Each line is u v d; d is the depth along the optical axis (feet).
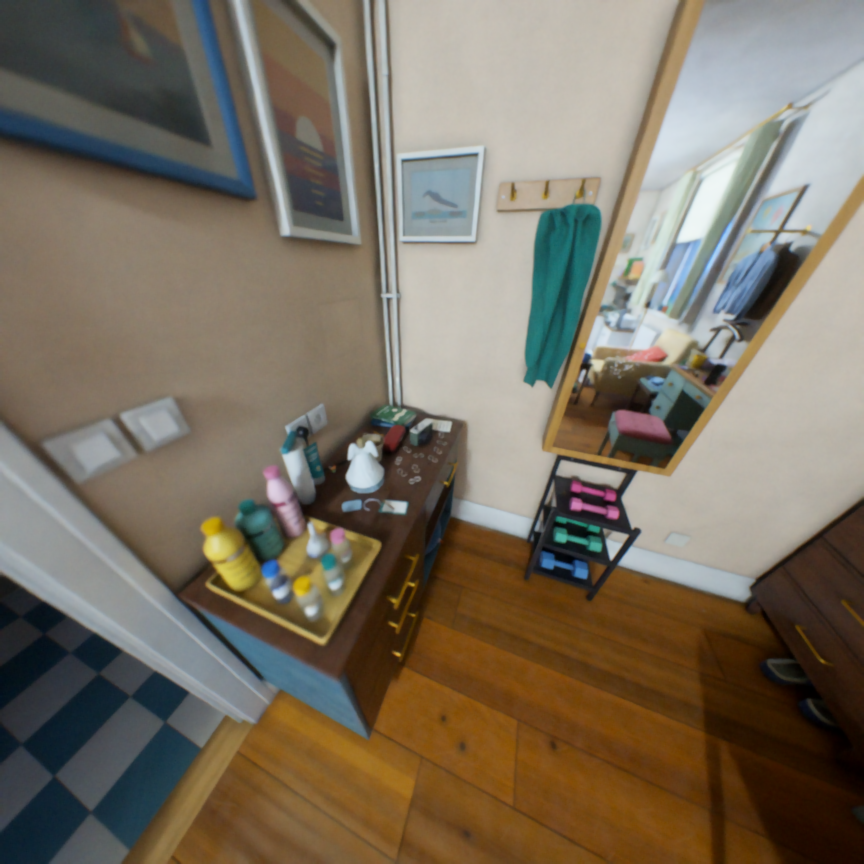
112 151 1.268
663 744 3.110
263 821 2.621
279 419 2.614
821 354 2.721
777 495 3.525
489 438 4.564
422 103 2.756
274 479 2.054
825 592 3.337
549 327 3.100
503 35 2.367
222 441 2.127
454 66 2.555
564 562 4.656
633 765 2.973
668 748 3.085
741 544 4.033
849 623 3.071
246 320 2.112
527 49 2.362
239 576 1.895
